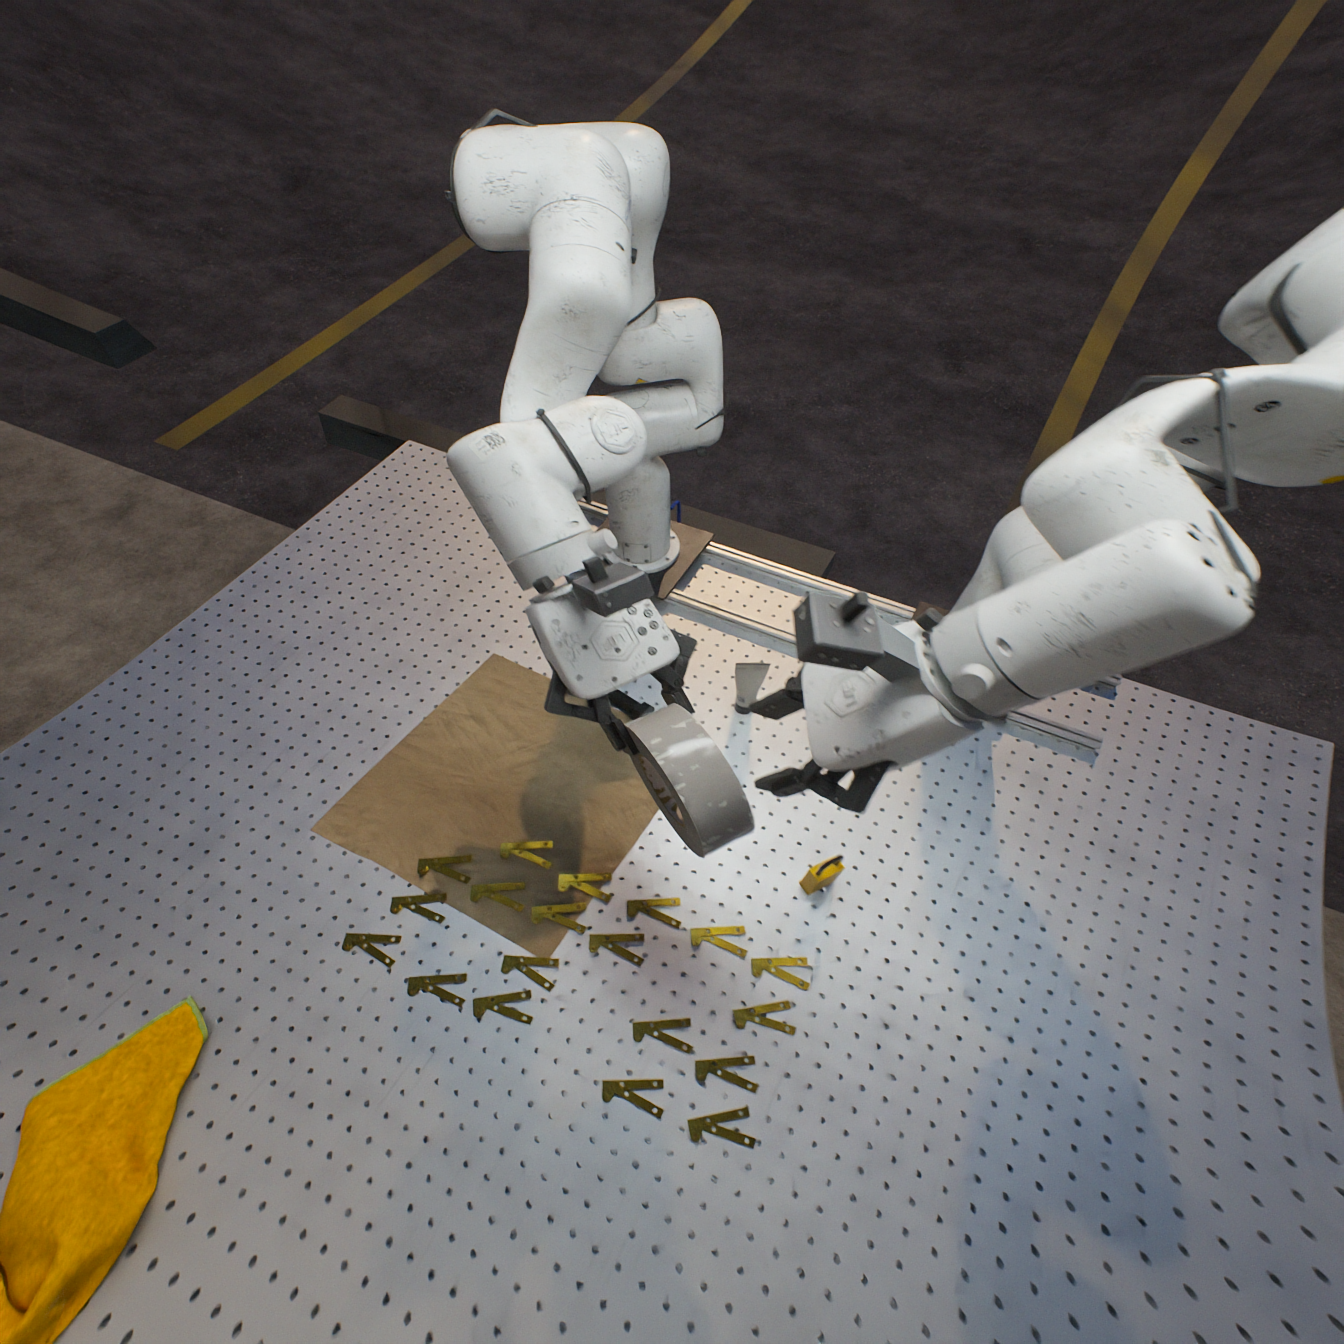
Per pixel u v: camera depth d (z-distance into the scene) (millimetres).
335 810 973
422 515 1285
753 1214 738
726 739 1035
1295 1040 835
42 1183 745
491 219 628
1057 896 913
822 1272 718
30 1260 727
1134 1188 760
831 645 392
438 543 1248
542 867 930
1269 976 867
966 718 437
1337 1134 797
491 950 874
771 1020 830
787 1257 722
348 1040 821
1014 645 394
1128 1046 822
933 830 960
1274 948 885
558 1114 782
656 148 696
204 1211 751
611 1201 742
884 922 894
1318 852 950
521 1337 700
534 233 613
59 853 948
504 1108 785
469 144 609
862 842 950
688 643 639
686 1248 725
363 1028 828
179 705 1065
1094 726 1050
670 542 1205
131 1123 784
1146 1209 754
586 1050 815
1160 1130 784
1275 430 454
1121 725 1051
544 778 999
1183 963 871
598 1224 733
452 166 622
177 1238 744
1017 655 394
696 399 941
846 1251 726
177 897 910
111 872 929
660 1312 705
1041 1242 736
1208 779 1004
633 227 746
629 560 1173
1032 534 815
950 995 848
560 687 600
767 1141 769
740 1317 704
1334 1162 789
